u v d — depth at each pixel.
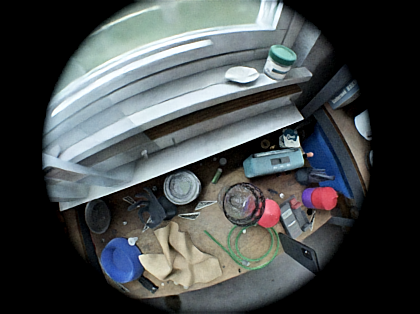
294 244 0.254
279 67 0.201
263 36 0.198
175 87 0.227
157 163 0.295
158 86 0.230
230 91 0.221
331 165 0.370
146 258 0.287
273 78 0.229
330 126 0.303
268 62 0.213
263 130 0.315
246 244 0.338
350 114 0.292
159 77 0.214
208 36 0.175
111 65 0.159
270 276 0.892
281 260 0.938
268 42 0.214
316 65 0.252
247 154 0.425
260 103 0.279
